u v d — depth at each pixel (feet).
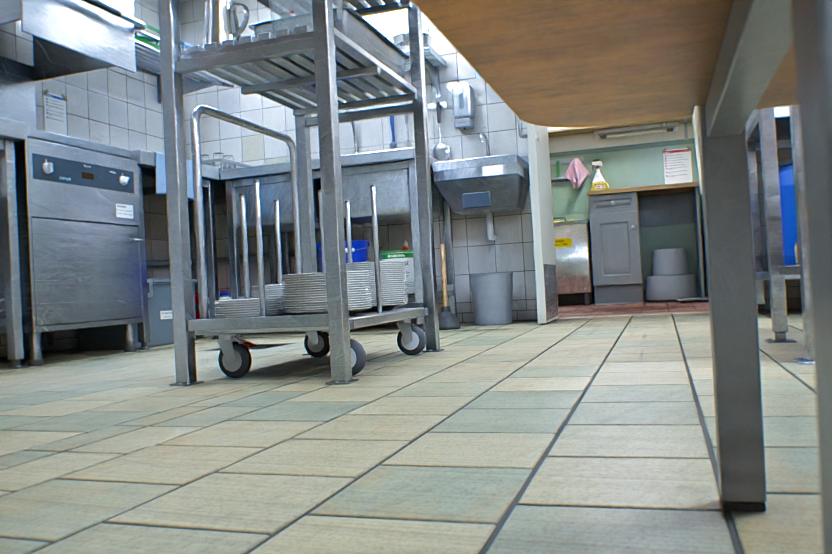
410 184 12.033
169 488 2.881
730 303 2.232
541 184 12.251
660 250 18.231
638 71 1.826
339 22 6.646
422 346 7.881
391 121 14.290
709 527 2.104
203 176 12.547
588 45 1.599
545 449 3.226
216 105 15.657
